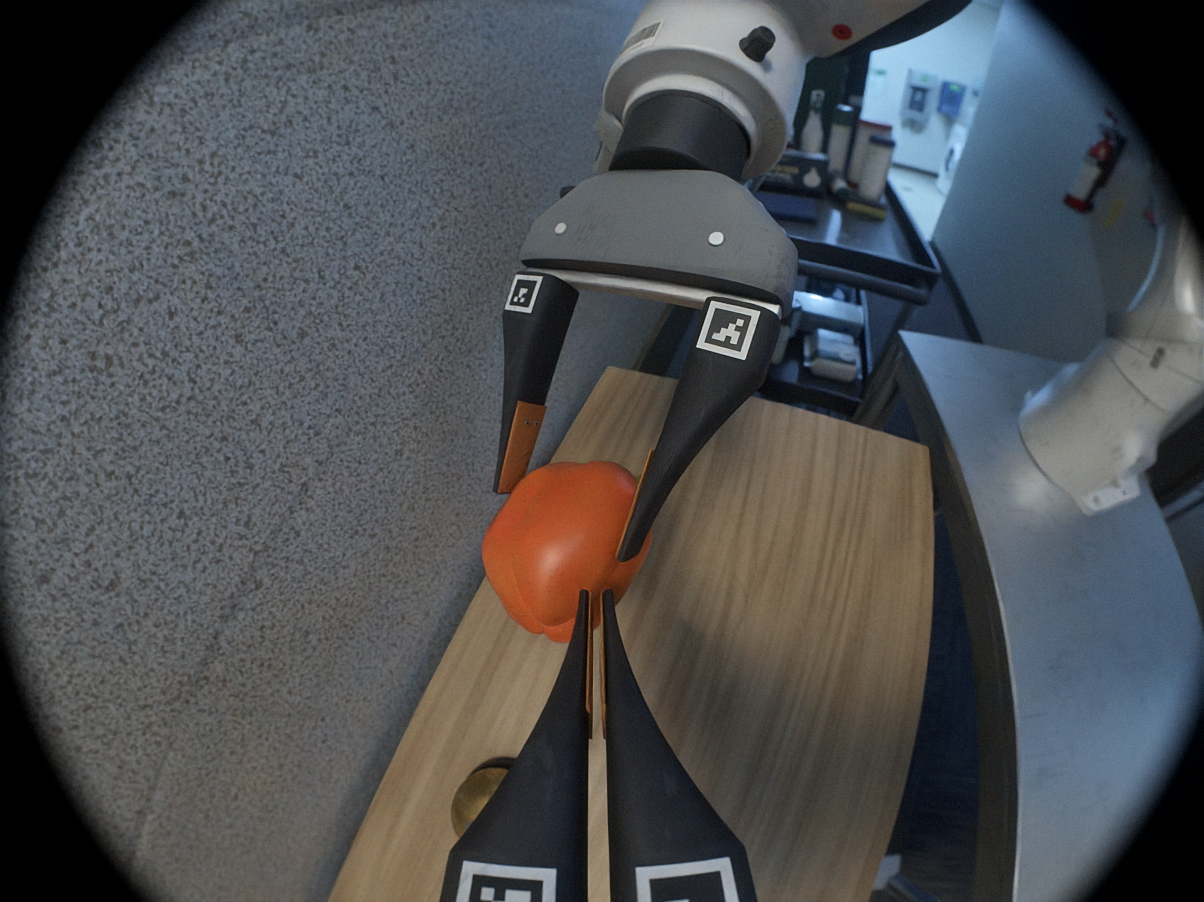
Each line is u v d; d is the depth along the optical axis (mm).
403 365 214
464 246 223
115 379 71
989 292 1393
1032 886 96
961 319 1699
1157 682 128
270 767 155
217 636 128
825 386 868
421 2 104
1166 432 411
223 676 130
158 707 93
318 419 168
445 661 298
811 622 275
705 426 123
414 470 248
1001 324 1287
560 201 139
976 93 2280
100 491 72
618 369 466
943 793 665
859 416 556
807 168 709
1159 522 198
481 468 322
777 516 331
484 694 279
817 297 967
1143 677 138
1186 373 108
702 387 119
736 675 264
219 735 124
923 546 289
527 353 154
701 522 339
